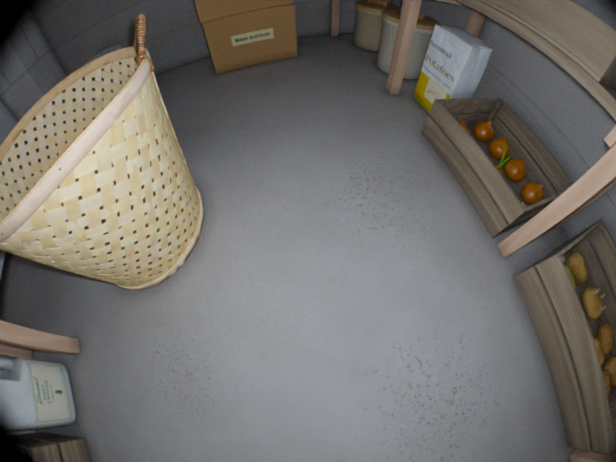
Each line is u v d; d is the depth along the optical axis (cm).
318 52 92.8
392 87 74.4
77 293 44.6
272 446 34.2
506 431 33.1
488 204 51.4
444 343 42.7
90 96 34.5
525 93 53.3
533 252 51.2
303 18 93.6
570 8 15.2
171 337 42.3
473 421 35.1
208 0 57.0
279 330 44.0
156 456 30.5
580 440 24.7
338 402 38.2
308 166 61.3
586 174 25.4
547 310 38.6
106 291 45.5
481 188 52.3
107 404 33.9
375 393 38.9
